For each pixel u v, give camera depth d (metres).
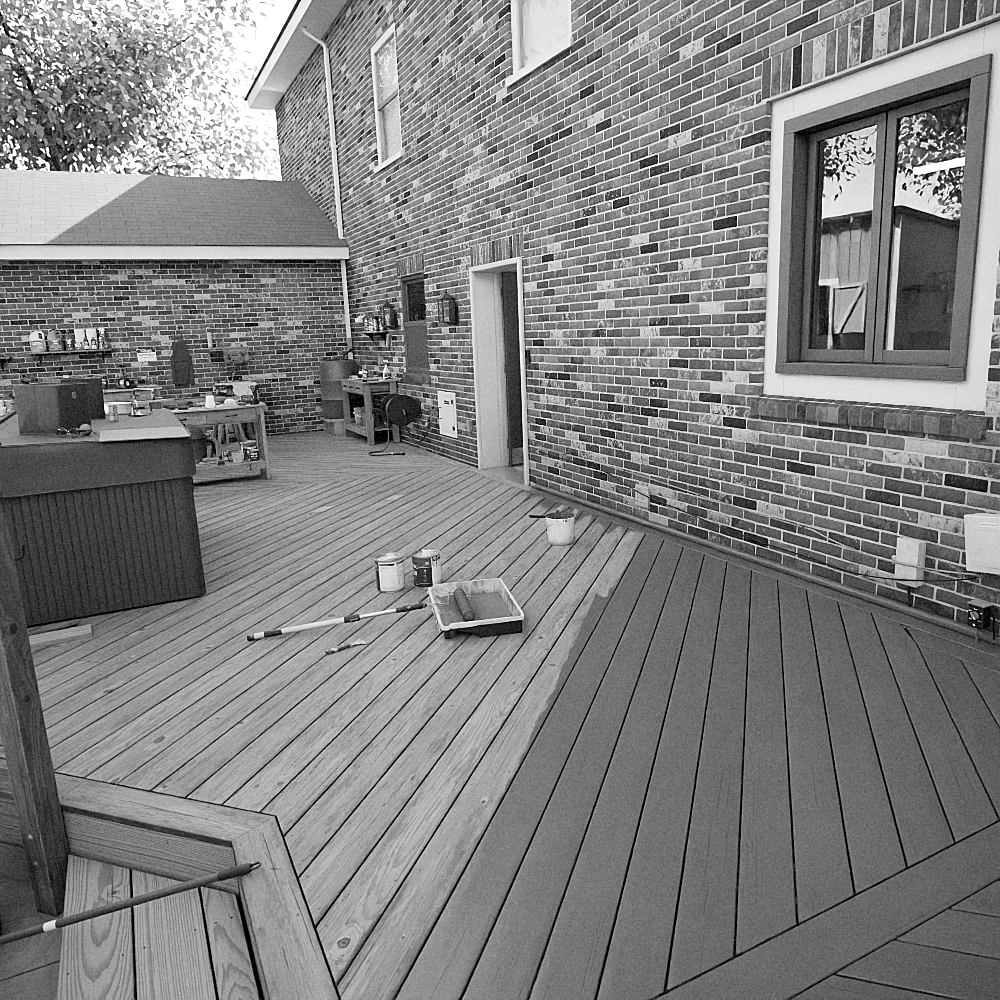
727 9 4.323
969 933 1.826
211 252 10.645
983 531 3.298
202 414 7.708
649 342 5.361
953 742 2.641
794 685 3.103
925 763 2.529
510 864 2.136
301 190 13.229
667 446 5.330
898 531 3.793
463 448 8.578
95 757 2.780
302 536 5.751
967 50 3.230
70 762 2.752
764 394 4.514
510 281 7.867
